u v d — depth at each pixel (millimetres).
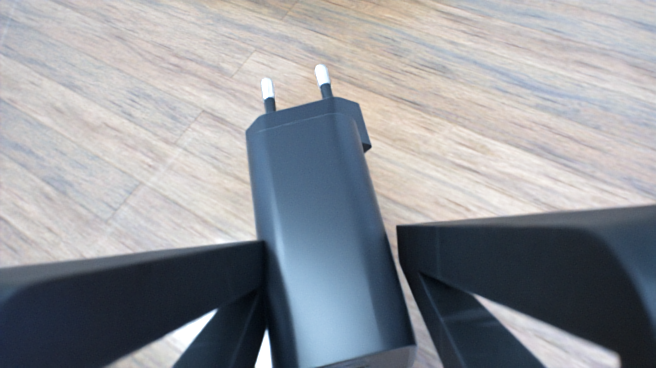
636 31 210
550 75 204
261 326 86
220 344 74
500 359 66
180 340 166
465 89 206
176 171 205
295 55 232
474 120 197
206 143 211
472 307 76
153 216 195
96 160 214
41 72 252
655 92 192
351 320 79
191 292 58
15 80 251
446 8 234
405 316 82
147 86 235
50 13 278
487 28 224
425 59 219
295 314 81
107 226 195
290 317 81
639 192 171
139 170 208
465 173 185
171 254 57
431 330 82
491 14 228
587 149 183
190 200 196
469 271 57
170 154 210
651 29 209
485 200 178
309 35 238
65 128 228
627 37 209
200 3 264
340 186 93
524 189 178
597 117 190
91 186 207
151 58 245
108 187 206
